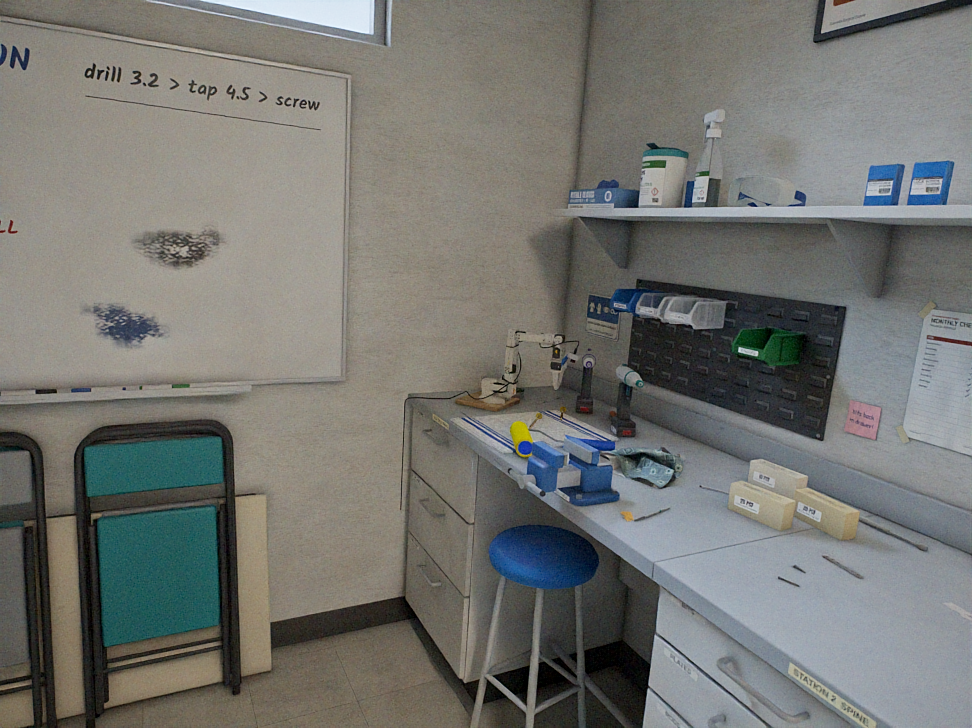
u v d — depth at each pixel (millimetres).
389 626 2529
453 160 2285
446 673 2281
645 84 2155
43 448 1912
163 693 2077
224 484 2165
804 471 1656
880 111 1473
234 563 2091
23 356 1831
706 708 1131
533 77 2354
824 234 1606
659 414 2123
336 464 2325
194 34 1866
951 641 1014
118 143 1827
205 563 2029
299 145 2038
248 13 1963
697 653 1146
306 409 2235
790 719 940
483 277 2430
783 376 1708
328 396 2260
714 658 1111
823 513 1386
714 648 1110
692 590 1122
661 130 2096
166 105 1859
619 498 1488
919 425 1420
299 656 2320
